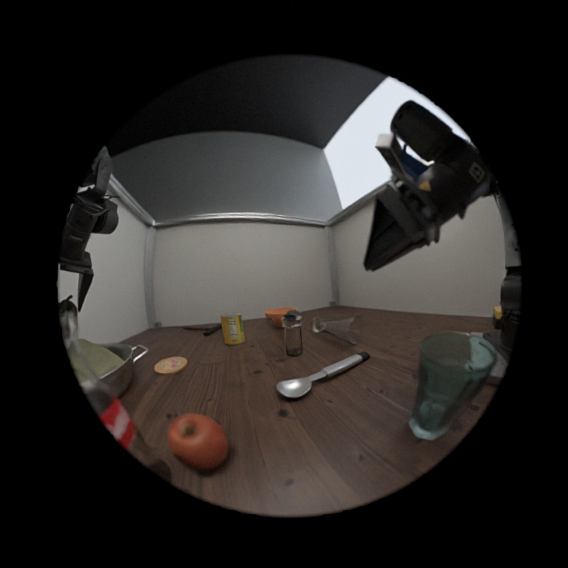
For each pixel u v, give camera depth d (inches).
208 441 2.23
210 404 5.72
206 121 28.33
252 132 43.24
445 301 13.34
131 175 22.67
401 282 21.70
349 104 24.55
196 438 2.08
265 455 2.86
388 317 20.06
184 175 33.78
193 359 11.36
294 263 36.95
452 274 12.03
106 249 9.02
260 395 7.14
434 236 3.72
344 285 38.01
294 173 50.59
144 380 5.77
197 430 2.46
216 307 29.14
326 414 5.14
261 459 2.63
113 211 4.33
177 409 4.47
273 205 46.55
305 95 22.81
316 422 4.70
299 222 37.50
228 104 22.89
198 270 27.83
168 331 20.43
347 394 6.38
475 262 8.02
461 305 10.56
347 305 37.30
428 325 12.22
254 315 32.42
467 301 9.58
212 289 28.99
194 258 27.49
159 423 2.89
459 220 9.21
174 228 25.27
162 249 24.12
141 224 17.99
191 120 24.14
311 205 52.44
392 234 5.11
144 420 2.50
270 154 46.84
